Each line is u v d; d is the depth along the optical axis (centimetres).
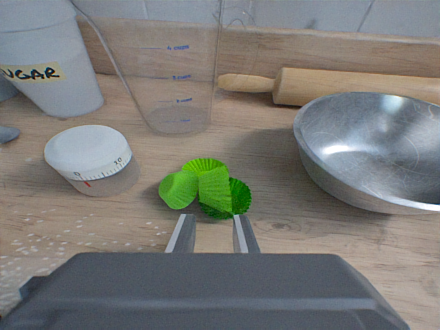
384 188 23.3
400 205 14.6
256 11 30.3
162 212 20.9
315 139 25.5
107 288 6.6
